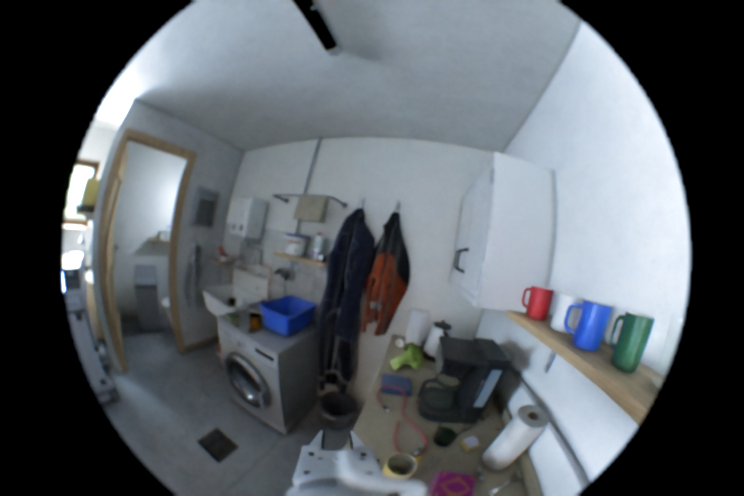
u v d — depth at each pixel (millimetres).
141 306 961
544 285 525
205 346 1471
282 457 657
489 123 843
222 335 918
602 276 253
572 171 384
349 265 1178
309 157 1463
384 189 1314
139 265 1016
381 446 383
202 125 987
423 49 464
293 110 1023
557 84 295
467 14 208
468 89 639
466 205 1013
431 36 379
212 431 575
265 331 1020
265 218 1563
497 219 573
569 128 339
